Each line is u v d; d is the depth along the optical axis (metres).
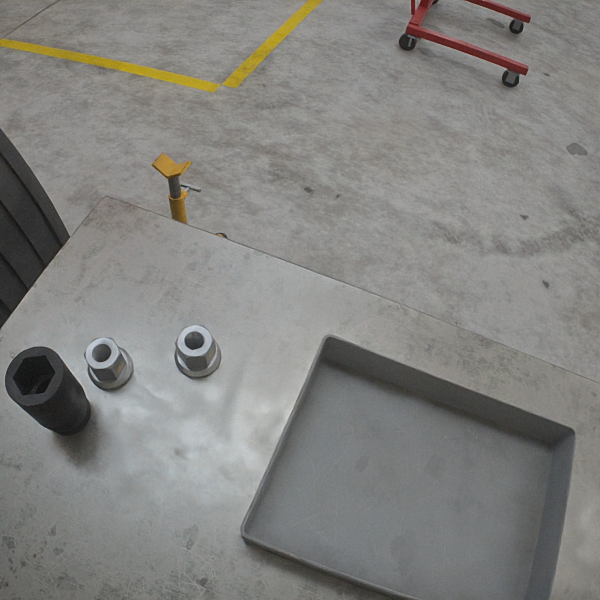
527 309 1.668
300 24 2.622
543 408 0.486
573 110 2.463
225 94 2.169
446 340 0.520
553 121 2.362
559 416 0.482
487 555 0.398
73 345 0.476
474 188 1.977
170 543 0.387
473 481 0.436
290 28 2.582
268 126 2.060
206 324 0.505
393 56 2.511
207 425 0.448
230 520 0.403
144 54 2.332
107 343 0.444
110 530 0.386
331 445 0.446
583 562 0.399
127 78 2.202
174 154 1.919
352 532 0.404
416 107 2.253
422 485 0.431
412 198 1.901
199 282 0.531
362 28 2.667
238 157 1.936
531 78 2.593
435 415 0.470
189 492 0.413
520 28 2.878
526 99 2.445
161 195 1.793
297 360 0.493
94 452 0.421
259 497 0.398
